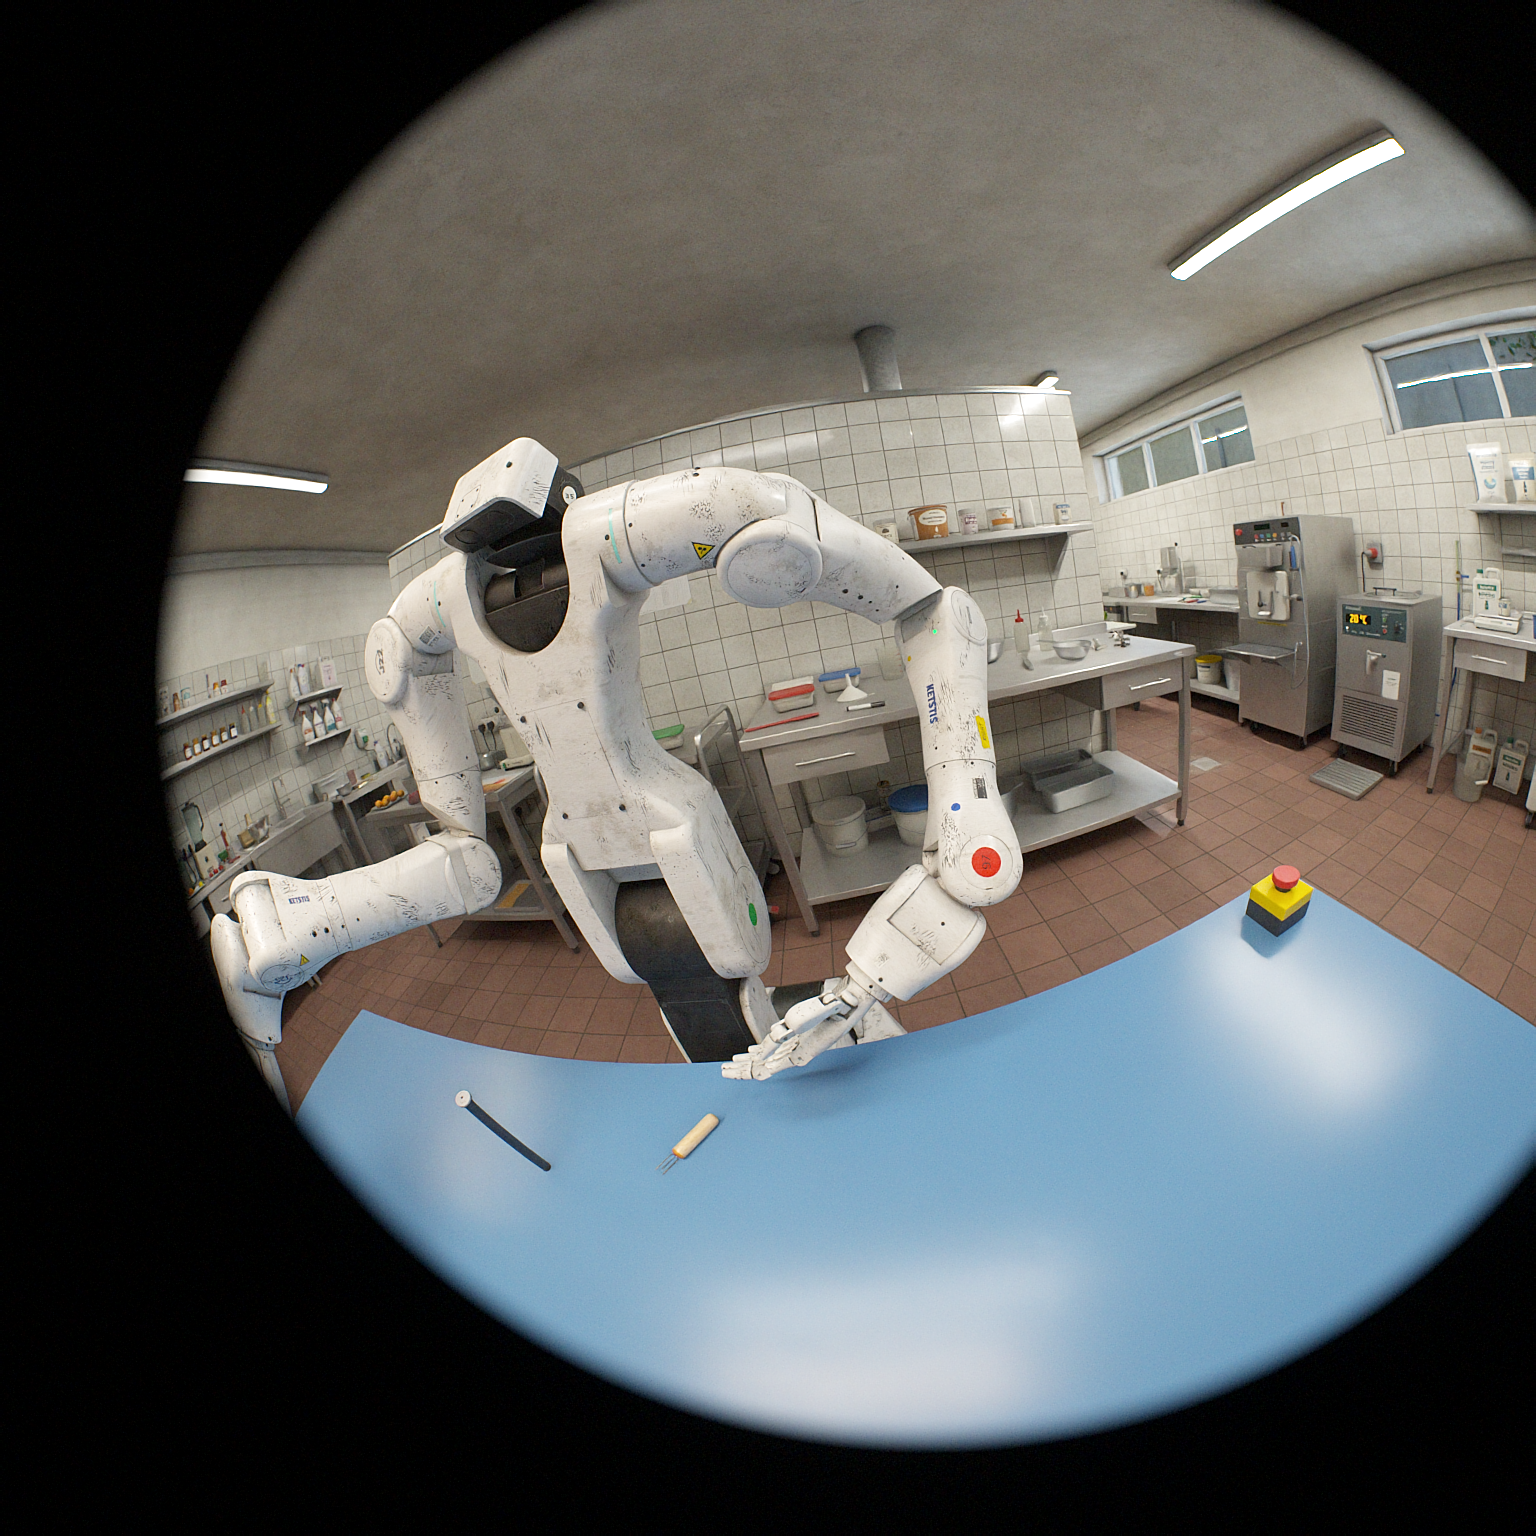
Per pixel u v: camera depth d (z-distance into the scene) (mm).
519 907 1391
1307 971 371
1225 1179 180
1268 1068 277
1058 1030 420
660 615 1897
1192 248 1307
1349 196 521
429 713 301
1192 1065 321
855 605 481
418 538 1422
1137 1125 274
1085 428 4609
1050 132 722
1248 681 2617
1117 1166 236
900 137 756
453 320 741
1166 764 2581
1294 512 2559
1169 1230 151
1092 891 1652
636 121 375
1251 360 2351
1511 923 534
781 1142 300
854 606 483
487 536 268
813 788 2209
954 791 453
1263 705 2513
